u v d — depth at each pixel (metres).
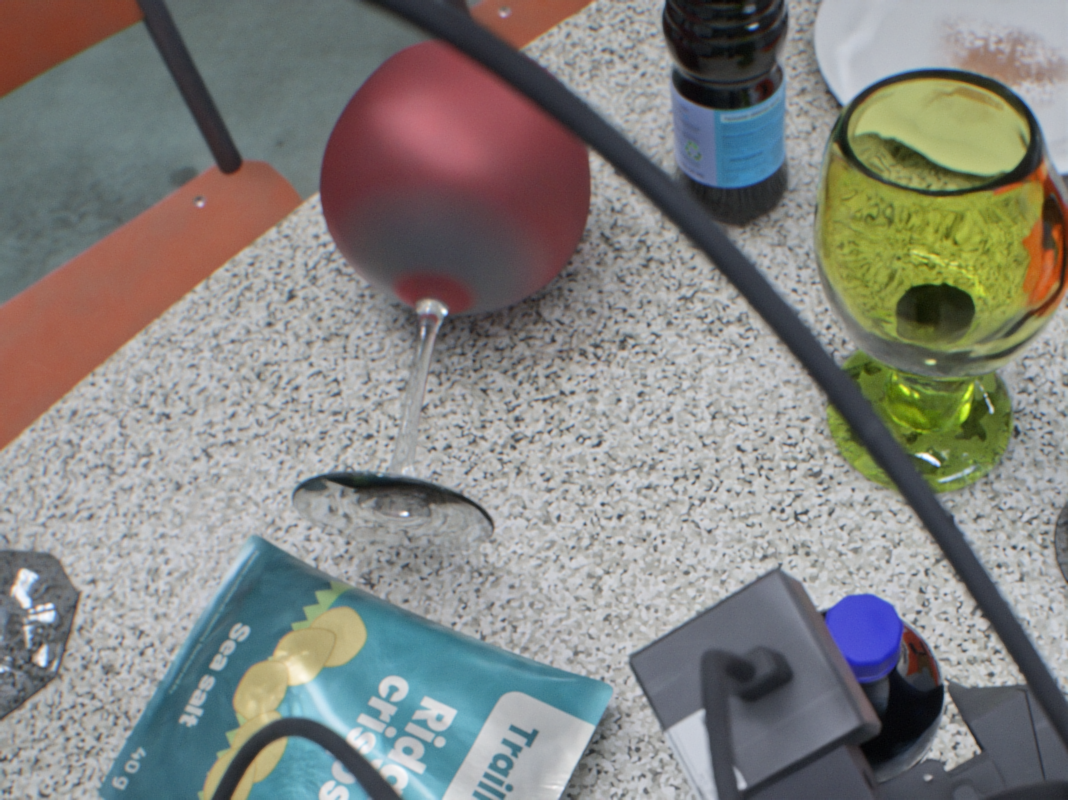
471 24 0.135
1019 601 0.557
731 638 0.288
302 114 1.601
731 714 0.288
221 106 1.613
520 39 1.041
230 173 0.998
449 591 0.564
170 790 0.506
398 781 0.495
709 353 0.598
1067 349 0.596
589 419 0.588
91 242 1.548
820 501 0.573
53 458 0.591
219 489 0.582
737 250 0.160
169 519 0.579
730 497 0.575
